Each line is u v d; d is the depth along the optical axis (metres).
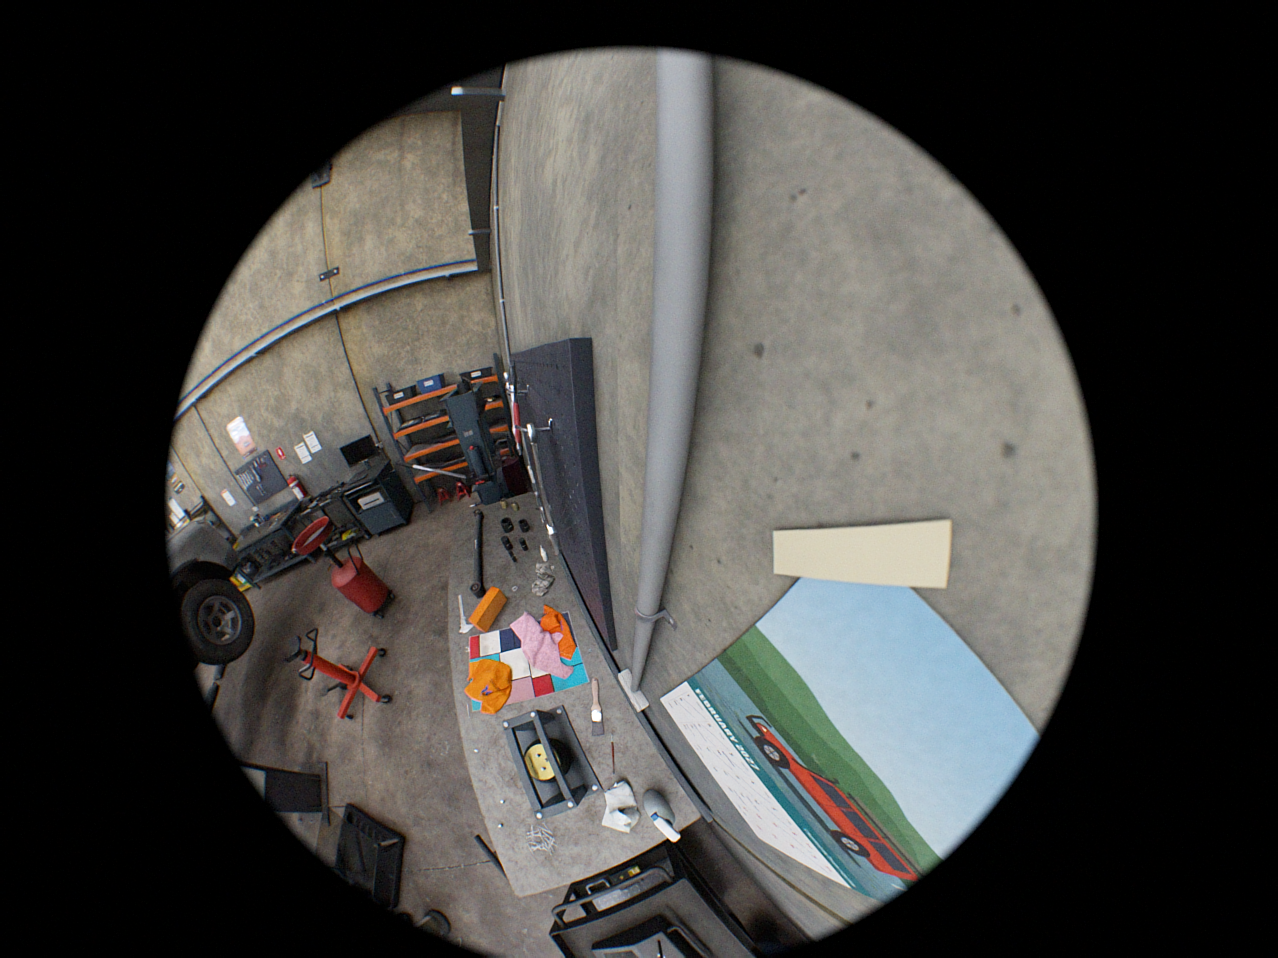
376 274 1.094
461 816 0.569
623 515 0.214
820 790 0.061
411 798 0.535
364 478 1.995
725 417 0.082
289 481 1.422
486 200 0.639
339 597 1.578
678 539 0.141
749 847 0.194
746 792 0.143
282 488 1.411
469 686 0.677
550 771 0.429
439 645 1.504
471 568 1.162
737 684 0.121
